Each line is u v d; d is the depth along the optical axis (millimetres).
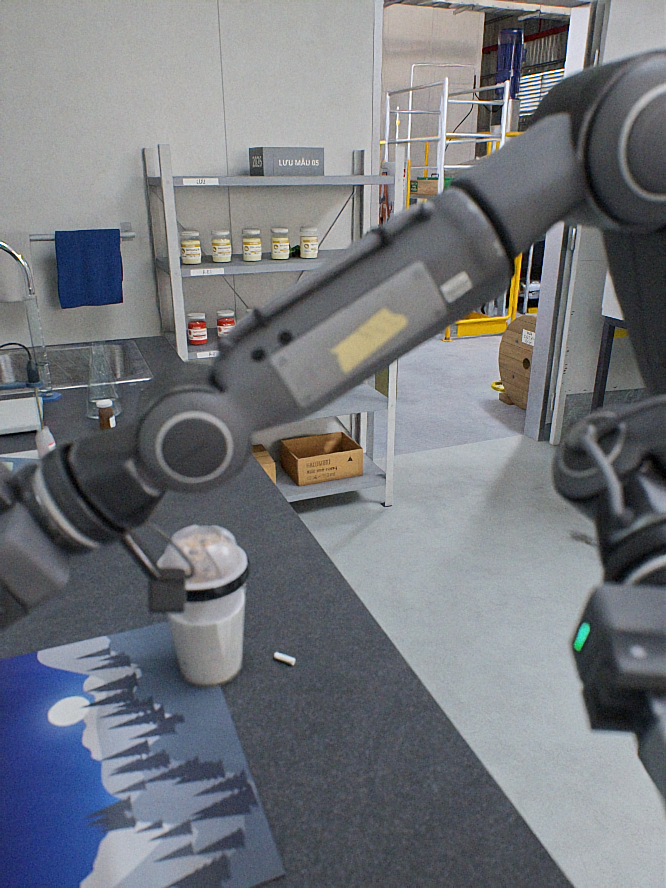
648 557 318
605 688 284
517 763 1740
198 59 2513
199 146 2618
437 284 384
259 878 531
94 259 2466
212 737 663
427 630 2245
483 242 379
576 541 2780
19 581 373
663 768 258
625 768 1725
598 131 364
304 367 384
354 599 879
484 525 2908
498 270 388
